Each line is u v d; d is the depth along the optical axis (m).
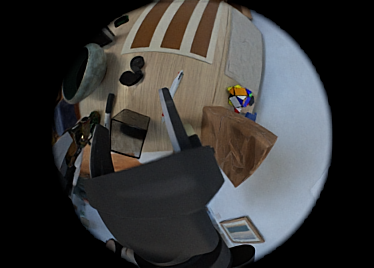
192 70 0.164
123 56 0.075
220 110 0.208
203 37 0.104
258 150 0.096
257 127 0.130
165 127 0.225
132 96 0.145
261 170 0.340
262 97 0.313
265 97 0.295
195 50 0.128
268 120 0.306
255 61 0.179
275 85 0.214
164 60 0.127
